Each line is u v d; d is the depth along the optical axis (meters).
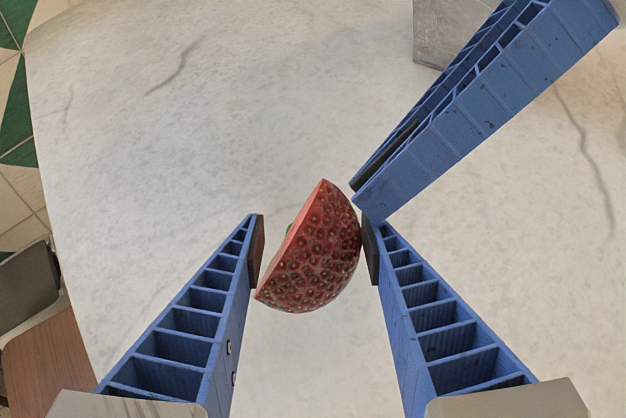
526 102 0.120
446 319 0.103
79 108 0.374
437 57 0.321
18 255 0.815
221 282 0.121
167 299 0.251
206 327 0.103
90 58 0.423
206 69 0.372
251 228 0.149
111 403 0.068
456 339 0.093
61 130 0.360
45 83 0.414
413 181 0.137
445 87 0.150
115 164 0.322
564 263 0.225
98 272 0.268
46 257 0.796
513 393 0.066
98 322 0.247
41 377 0.532
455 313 0.103
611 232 0.230
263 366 0.221
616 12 0.101
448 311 0.103
